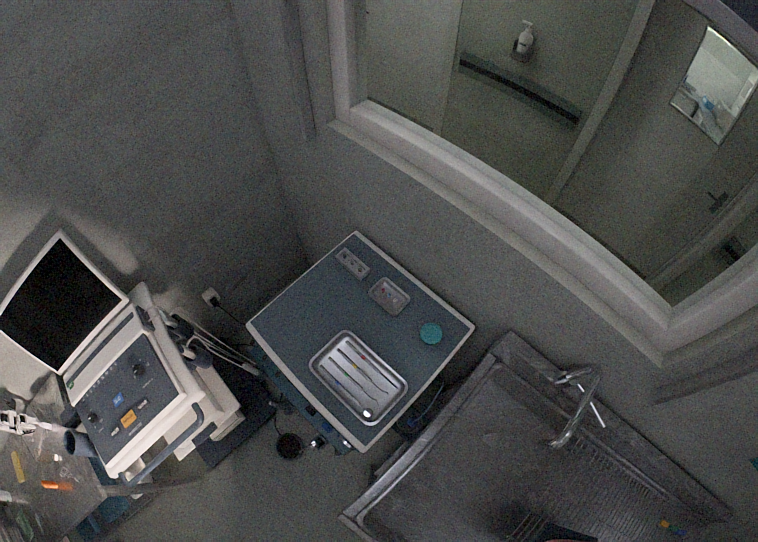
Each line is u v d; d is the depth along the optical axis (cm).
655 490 47.2
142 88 56.7
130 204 73.3
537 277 51.8
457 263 68.5
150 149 69.8
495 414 75.2
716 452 30.6
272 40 60.2
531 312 59.4
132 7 39.3
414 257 81.5
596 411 50.4
